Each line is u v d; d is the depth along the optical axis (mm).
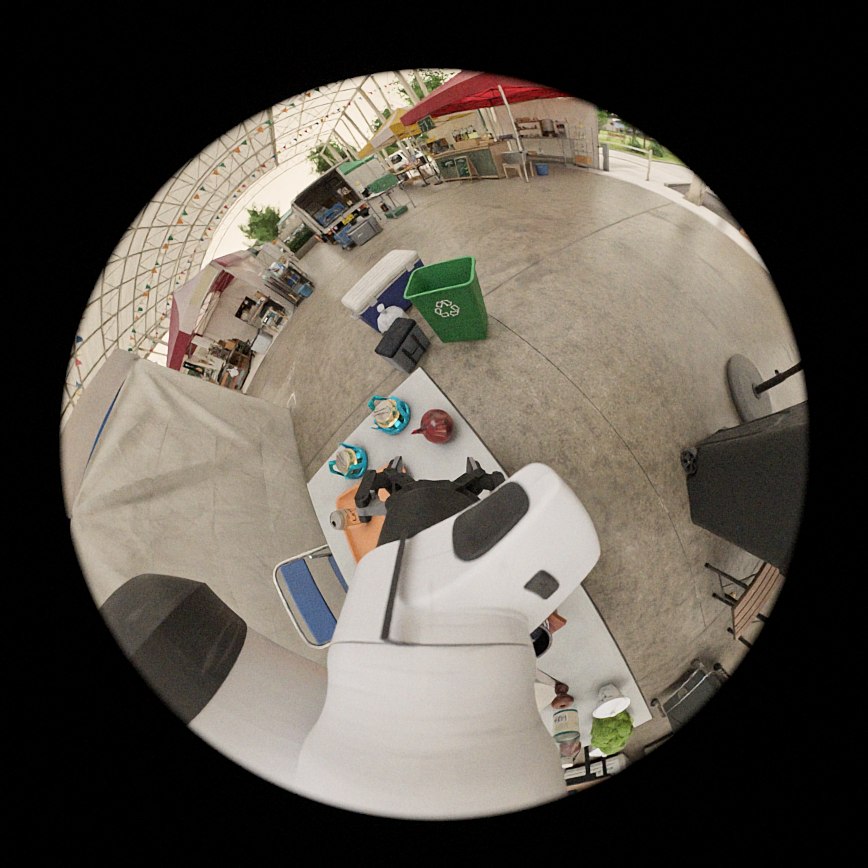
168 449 603
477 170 1628
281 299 2888
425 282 1025
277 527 1176
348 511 447
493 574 50
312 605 620
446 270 914
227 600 537
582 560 60
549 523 52
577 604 274
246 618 554
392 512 122
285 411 2038
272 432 1678
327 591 1148
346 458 504
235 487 1018
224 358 3490
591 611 254
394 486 192
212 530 709
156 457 498
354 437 581
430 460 466
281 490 1407
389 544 81
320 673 52
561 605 288
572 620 267
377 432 545
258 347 3223
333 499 581
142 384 434
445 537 69
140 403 414
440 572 56
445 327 1152
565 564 57
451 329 1166
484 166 1449
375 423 517
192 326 1673
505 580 52
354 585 69
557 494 52
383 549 80
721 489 287
